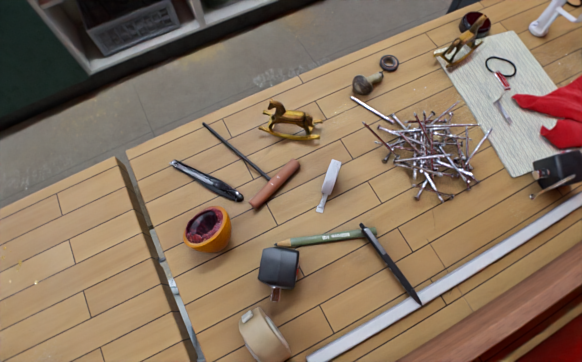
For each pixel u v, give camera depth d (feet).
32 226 1.612
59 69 4.638
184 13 5.381
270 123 1.704
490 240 1.551
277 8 5.854
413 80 1.881
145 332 1.434
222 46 5.779
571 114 1.720
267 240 1.570
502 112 1.785
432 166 1.601
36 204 1.653
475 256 1.526
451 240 1.555
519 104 1.775
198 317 1.453
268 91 1.867
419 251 1.539
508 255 1.524
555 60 1.929
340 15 6.000
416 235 1.566
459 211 1.604
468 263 1.489
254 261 1.536
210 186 1.646
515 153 1.696
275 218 1.607
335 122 1.790
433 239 1.558
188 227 1.493
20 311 1.469
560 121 1.650
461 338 1.201
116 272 1.528
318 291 1.485
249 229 1.590
